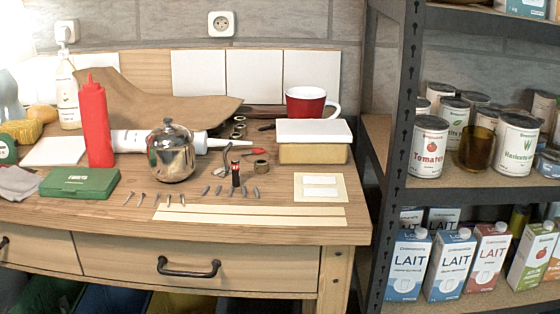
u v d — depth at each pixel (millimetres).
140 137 849
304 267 724
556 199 817
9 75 992
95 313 1198
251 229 655
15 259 747
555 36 675
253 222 659
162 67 1132
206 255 717
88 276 757
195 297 1324
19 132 880
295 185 767
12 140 805
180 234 662
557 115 960
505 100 1167
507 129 819
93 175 738
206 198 722
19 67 1120
